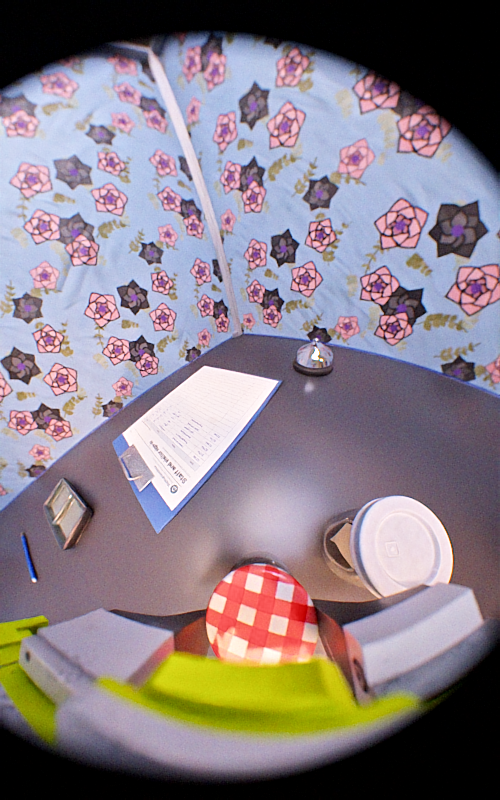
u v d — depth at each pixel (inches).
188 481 7.00
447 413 3.81
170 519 5.89
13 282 5.40
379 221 3.56
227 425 8.86
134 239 8.88
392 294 5.68
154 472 7.97
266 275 12.23
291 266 9.93
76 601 3.53
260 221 8.59
